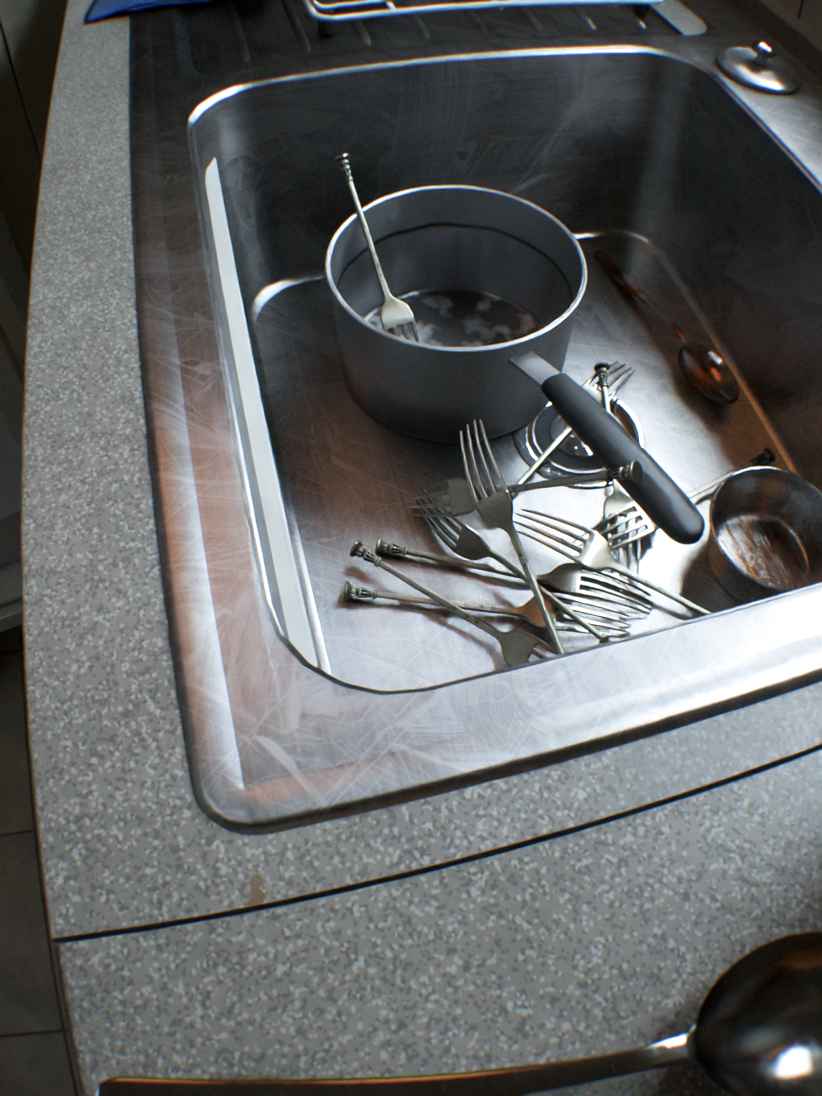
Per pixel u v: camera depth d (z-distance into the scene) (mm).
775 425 590
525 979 257
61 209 468
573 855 279
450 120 595
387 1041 247
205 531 345
